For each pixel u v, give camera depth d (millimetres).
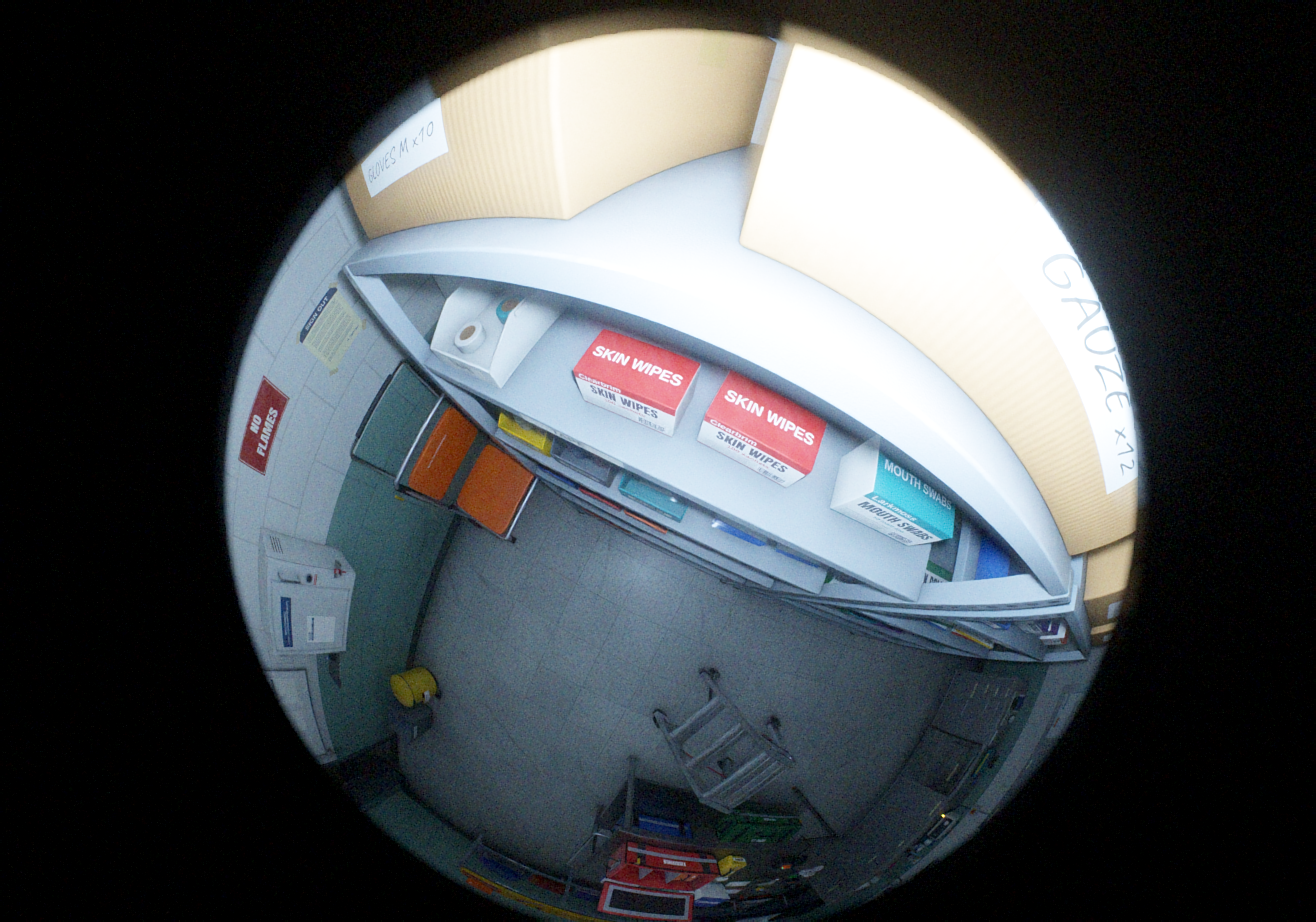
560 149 72
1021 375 75
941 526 302
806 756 1581
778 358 126
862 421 133
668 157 136
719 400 340
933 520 302
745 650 1789
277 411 267
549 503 1918
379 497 1015
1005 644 364
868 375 108
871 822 1145
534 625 1717
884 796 1378
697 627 1808
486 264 127
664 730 1409
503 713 1513
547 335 432
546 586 1789
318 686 404
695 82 64
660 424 380
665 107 82
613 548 1886
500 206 112
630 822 830
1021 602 172
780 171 72
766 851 679
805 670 1772
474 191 97
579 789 1393
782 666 1774
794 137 52
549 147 69
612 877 457
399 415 997
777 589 995
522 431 749
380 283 217
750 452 362
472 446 1678
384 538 1108
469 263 128
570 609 1769
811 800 1438
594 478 701
